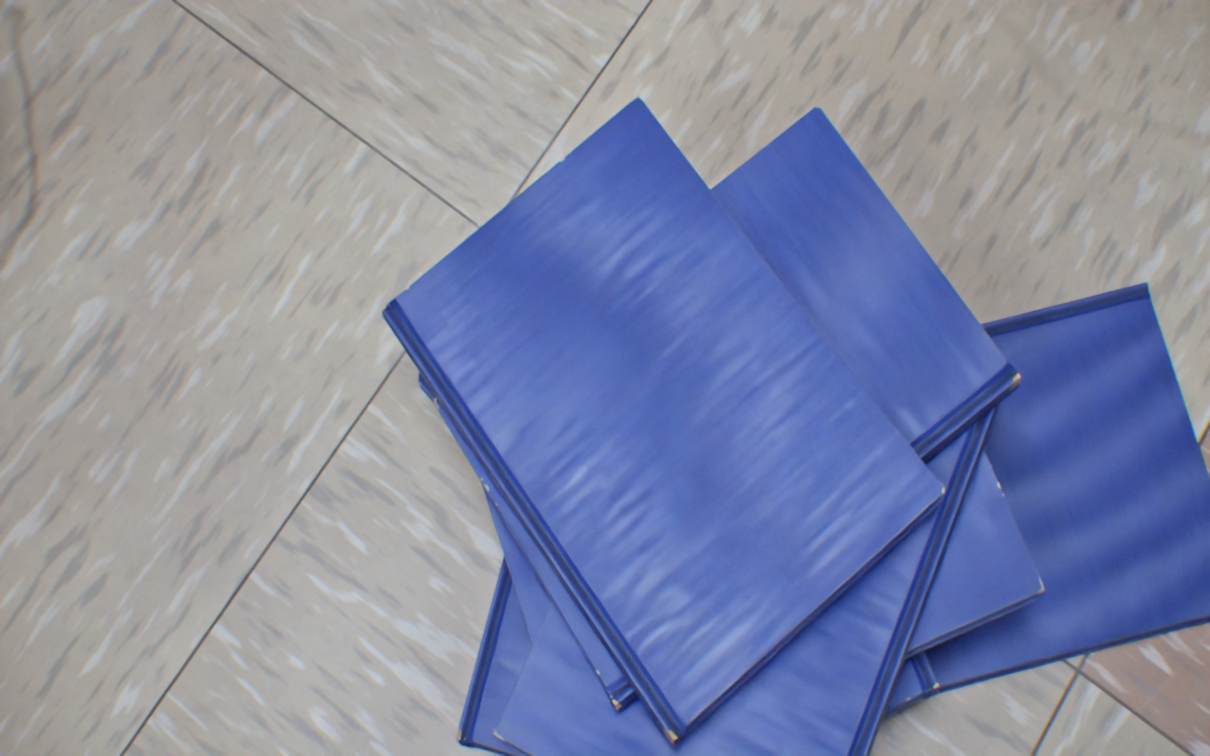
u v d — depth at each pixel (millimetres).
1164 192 811
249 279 804
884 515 667
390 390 785
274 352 792
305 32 847
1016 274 798
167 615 752
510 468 687
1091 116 825
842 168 727
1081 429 762
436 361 705
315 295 801
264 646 747
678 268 708
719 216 713
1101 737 728
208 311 799
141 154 826
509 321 707
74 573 759
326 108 833
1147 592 737
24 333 797
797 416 683
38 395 787
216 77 839
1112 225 806
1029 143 820
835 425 681
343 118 831
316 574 757
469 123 829
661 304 703
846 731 665
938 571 692
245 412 782
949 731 730
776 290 701
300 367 789
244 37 846
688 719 650
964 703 734
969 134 823
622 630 663
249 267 806
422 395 784
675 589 666
